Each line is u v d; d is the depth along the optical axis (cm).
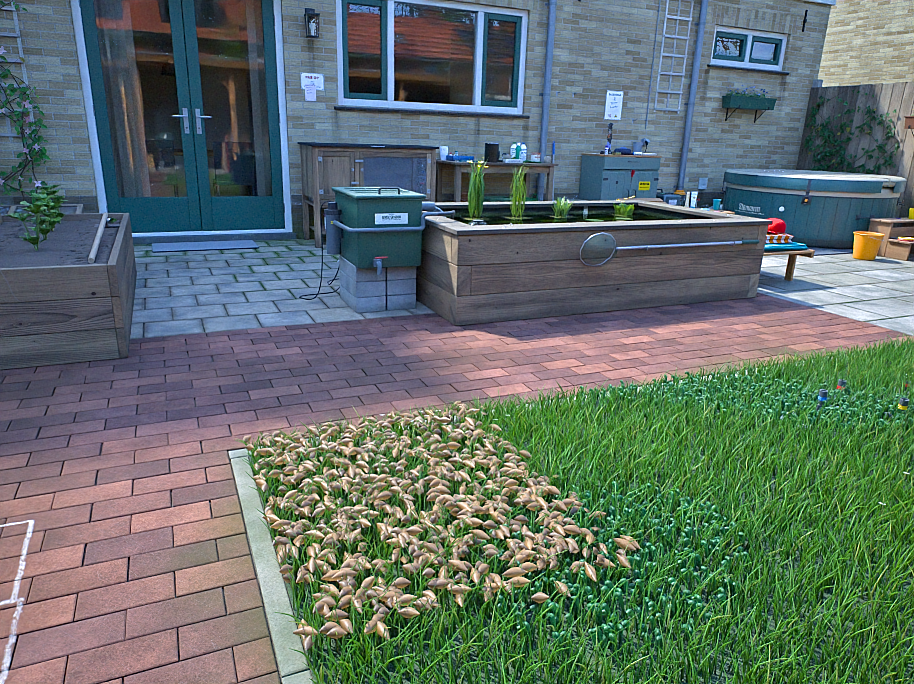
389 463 212.8
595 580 152.3
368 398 270.4
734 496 195.0
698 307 438.3
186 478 204.3
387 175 618.1
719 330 386.4
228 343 333.1
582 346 347.7
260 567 164.2
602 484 206.5
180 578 159.0
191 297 420.0
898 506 200.3
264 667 133.7
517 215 494.8
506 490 189.3
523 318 393.6
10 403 254.1
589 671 129.9
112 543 171.6
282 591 155.9
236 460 216.5
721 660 136.1
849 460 210.1
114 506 188.2
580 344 351.0
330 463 210.7
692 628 144.6
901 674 133.2
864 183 676.1
